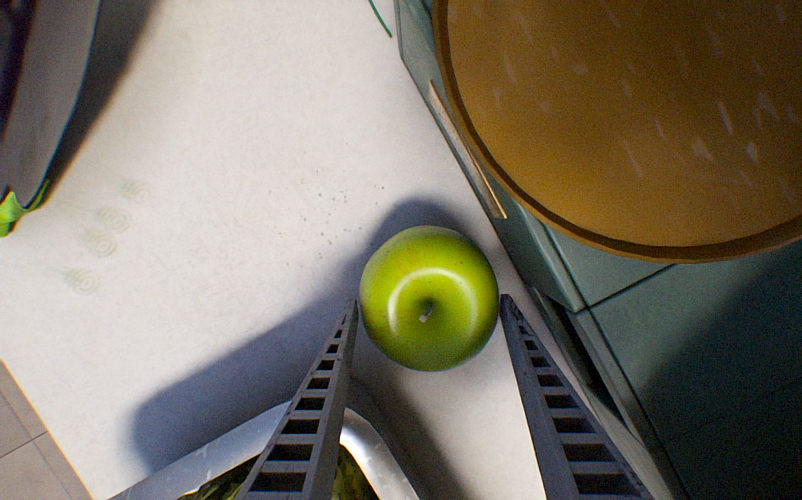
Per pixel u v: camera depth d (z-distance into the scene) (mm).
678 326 136
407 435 232
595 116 102
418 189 217
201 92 217
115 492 246
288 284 226
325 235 222
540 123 103
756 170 101
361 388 215
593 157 103
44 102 169
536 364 142
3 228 222
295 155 218
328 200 220
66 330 236
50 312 235
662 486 149
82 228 229
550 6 100
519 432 228
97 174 225
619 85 101
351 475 190
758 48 98
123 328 234
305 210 221
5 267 234
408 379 228
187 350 233
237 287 228
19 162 183
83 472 245
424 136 214
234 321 230
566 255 135
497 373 225
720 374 137
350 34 210
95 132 223
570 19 100
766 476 140
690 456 140
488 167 100
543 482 118
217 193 223
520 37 101
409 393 229
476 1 100
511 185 100
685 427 139
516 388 225
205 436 239
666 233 104
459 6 101
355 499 185
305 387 133
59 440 244
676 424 139
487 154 100
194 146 221
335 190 219
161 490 160
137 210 226
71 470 1143
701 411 139
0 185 187
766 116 100
